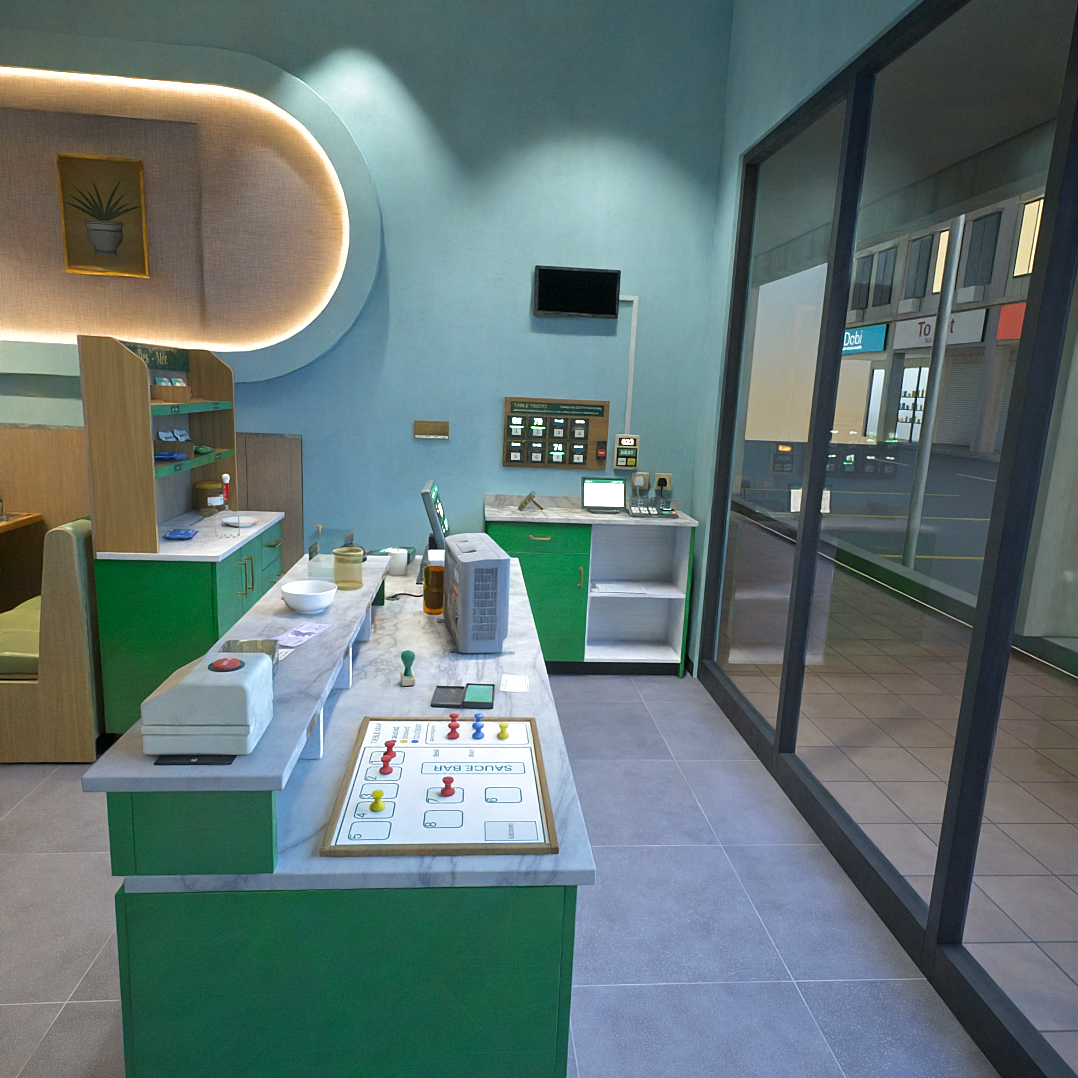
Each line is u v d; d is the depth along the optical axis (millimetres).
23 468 3894
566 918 1055
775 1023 1872
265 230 3767
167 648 2943
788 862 2518
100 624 2904
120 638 2921
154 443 3266
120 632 2916
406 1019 1049
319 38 3640
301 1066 1050
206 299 3807
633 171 3871
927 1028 1882
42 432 3867
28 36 3484
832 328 2711
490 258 3896
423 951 1031
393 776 1233
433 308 3921
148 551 2865
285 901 1000
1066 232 1661
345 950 1021
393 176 3784
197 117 3647
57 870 2325
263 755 1008
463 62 3710
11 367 3749
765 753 3152
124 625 2912
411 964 1033
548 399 4045
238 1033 1032
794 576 2914
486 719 1449
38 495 3926
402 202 3810
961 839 1943
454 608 1886
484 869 1017
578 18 3714
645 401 4105
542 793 1193
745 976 2017
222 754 993
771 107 3229
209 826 970
